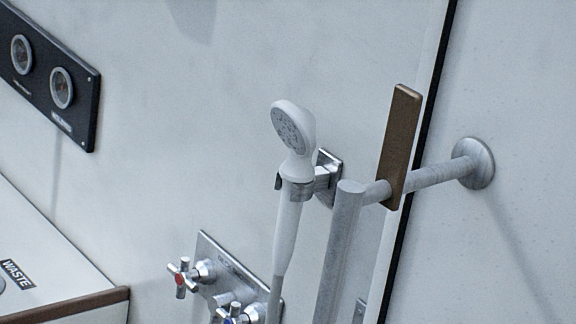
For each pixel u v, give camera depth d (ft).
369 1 4.639
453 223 3.620
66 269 6.542
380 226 4.792
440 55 3.509
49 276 6.462
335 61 4.843
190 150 5.731
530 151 3.367
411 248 3.763
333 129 4.918
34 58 6.684
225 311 5.442
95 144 6.404
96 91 6.269
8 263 6.502
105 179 6.382
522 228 3.437
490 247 3.534
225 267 5.622
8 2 6.878
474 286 3.606
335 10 4.796
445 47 3.508
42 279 6.428
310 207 5.110
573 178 3.281
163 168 5.936
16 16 6.767
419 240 3.732
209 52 5.490
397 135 3.227
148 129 5.984
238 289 5.572
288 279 5.305
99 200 6.465
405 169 3.245
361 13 4.684
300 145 4.712
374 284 3.911
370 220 4.832
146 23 5.848
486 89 3.437
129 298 6.385
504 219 3.478
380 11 4.602
